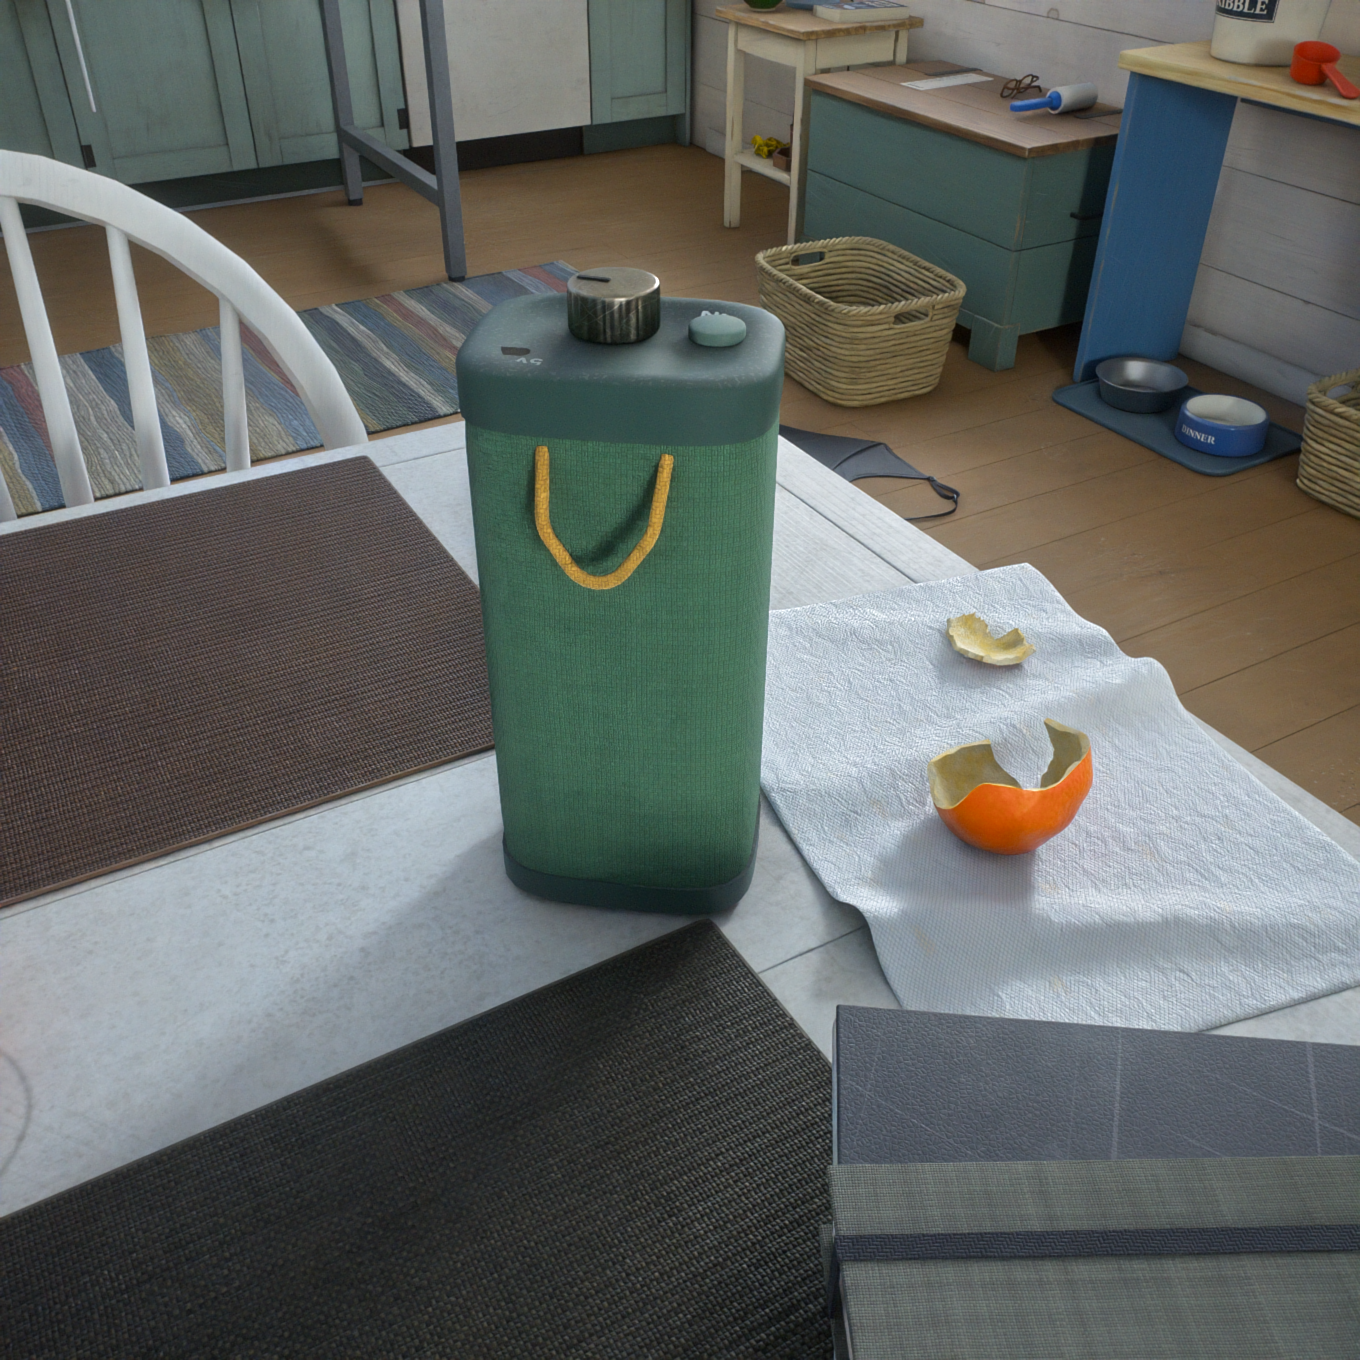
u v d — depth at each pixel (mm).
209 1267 365
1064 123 2700
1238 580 2119
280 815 519
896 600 651
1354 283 2508
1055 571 2141
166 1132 402
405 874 494
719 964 456
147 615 636
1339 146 2457
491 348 377
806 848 505
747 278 3312
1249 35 2271
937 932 458
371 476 757
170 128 3601
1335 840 510
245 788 531
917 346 2624
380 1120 403
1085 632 620
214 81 3596
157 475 901
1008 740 551
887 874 494
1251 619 2024
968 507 2320
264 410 2638
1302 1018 439
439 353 2885
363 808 525
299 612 640
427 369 2814
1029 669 603
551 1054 424
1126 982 451
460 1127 401
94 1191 384
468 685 590
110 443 2513
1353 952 461
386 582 662
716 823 449
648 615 400
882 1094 365
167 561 679
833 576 672
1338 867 495
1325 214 2519
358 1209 379
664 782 438
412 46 3790
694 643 405
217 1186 385
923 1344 280
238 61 3594
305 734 560
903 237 2958
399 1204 380
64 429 868
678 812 445
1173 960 457
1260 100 2194
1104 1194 310
